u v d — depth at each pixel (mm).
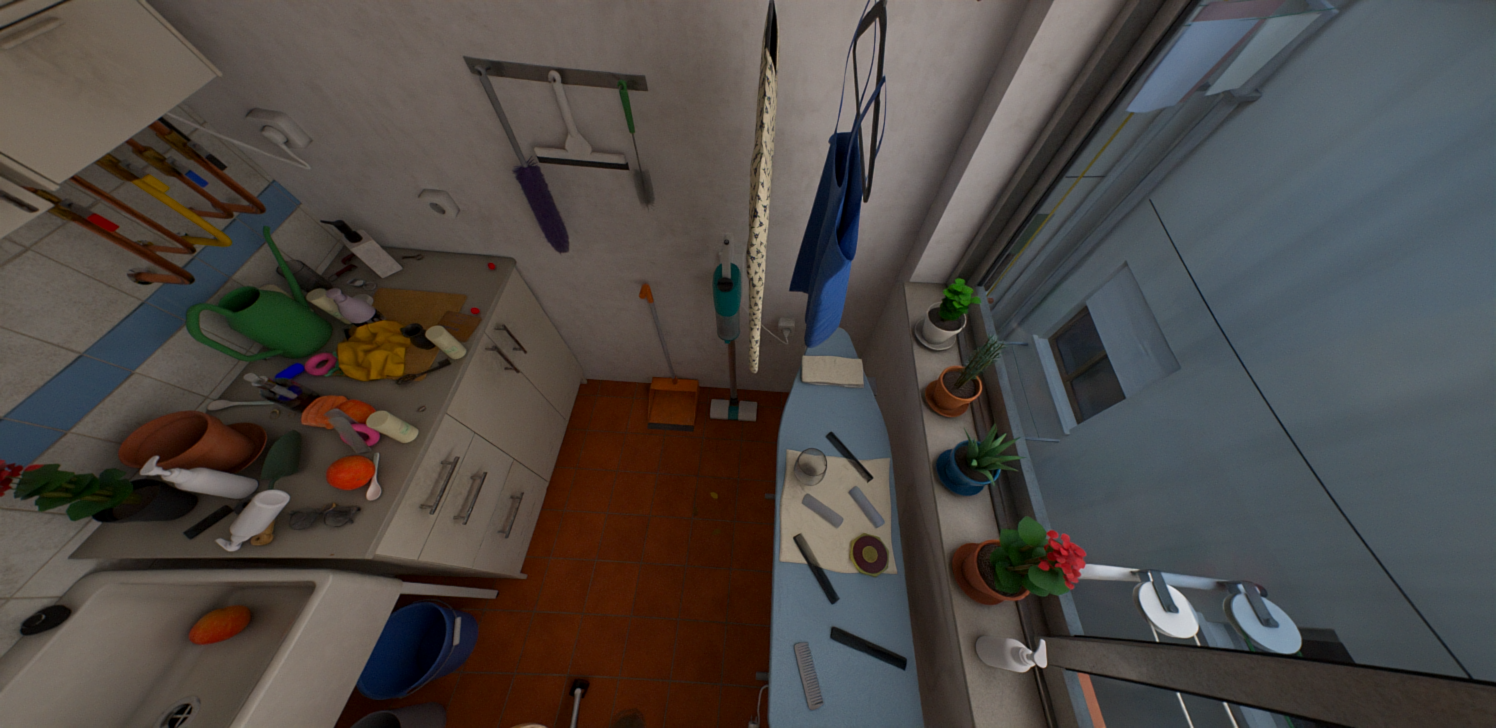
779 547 1092
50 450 1044
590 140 1159
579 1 913
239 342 1305
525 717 1648
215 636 1195
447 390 1294
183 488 1046
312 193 1403
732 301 1352
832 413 1280
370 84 1099
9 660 1030
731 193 1265
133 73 913
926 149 1120
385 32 1002
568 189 1297
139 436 1094
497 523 1590
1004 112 945
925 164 1154
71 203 955
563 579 1866
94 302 1078
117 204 1024
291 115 1193
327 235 1511
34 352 1018
